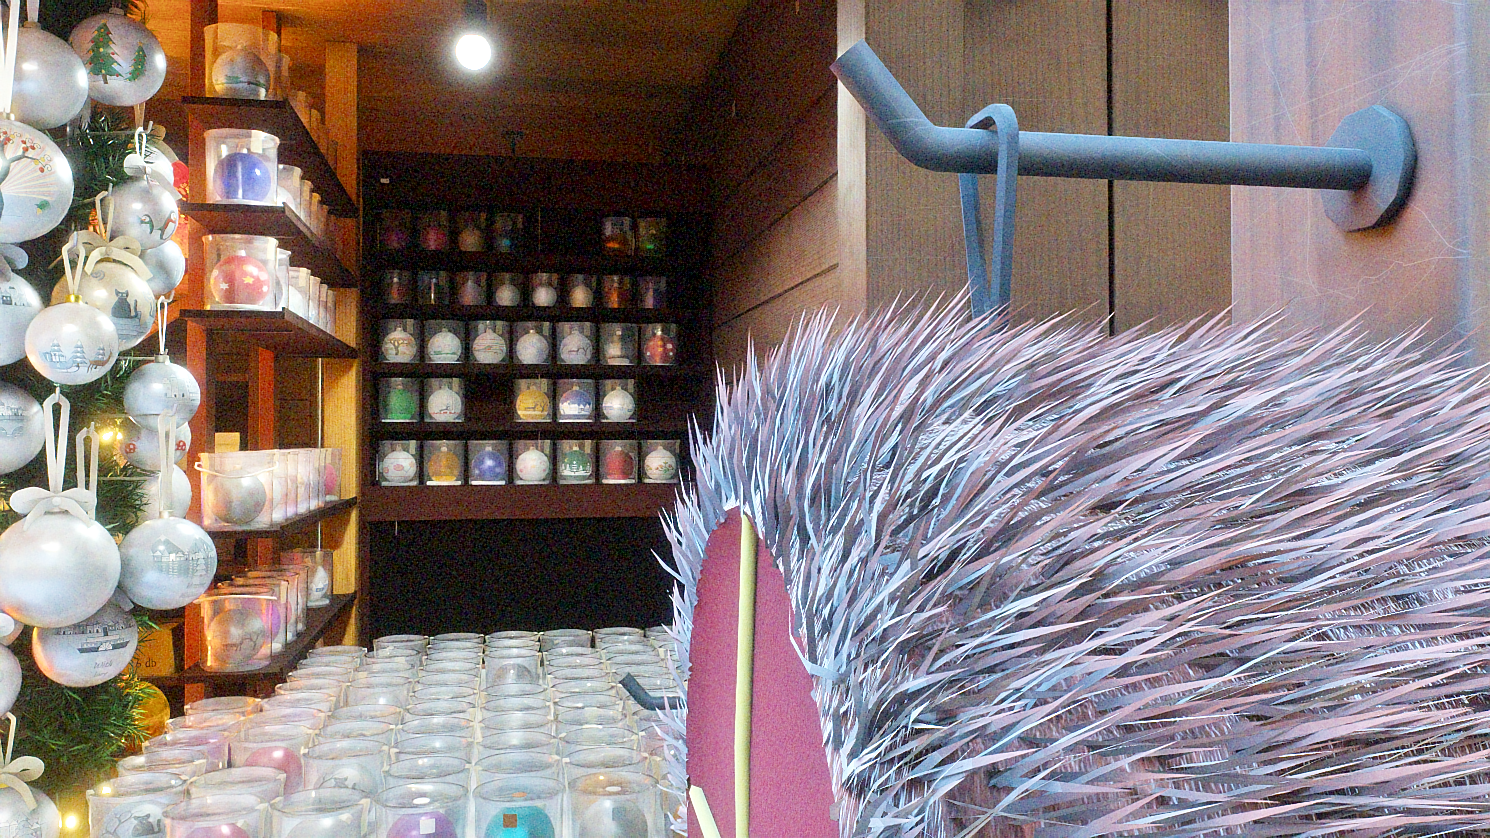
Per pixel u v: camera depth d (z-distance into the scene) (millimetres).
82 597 1151
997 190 204
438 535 2642
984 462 162
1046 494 156
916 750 134
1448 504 161
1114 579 144
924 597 136
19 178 1085
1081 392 181
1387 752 134
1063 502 142
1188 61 879
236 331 1856
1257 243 262
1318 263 243
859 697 137
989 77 847
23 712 1291
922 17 790
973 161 209
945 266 790
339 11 2386
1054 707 128
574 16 2417
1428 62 214
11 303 1153
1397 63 221
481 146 3494
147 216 1322
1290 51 251
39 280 1328
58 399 1176
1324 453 168
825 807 159
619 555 2721
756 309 2296
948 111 793
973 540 145
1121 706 135
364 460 2614
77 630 1227
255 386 3375
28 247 1327
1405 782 130
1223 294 881
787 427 181
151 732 1457
